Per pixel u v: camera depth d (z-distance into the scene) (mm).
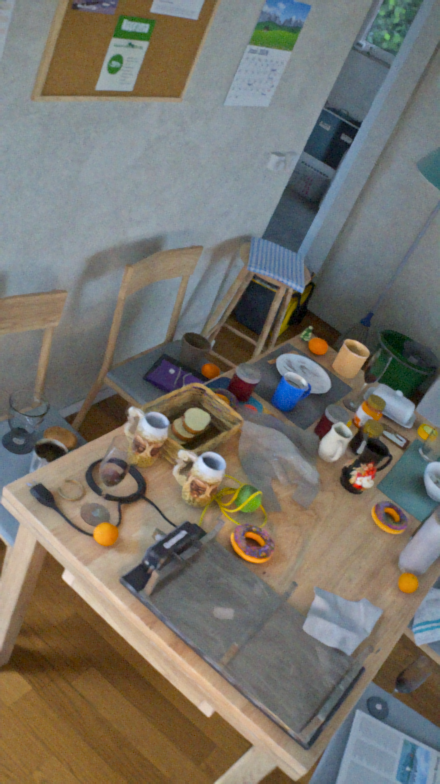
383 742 1653
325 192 6033
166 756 1897
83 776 1762
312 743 1252
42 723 1838
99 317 2596
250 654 1362
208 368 2583
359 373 2472
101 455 1681
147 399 2388
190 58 2019
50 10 1525
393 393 2327
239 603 1455
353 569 1698
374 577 1703
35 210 1945
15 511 1497
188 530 1492
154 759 1877
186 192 2518
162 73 1967
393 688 2383
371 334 4266
